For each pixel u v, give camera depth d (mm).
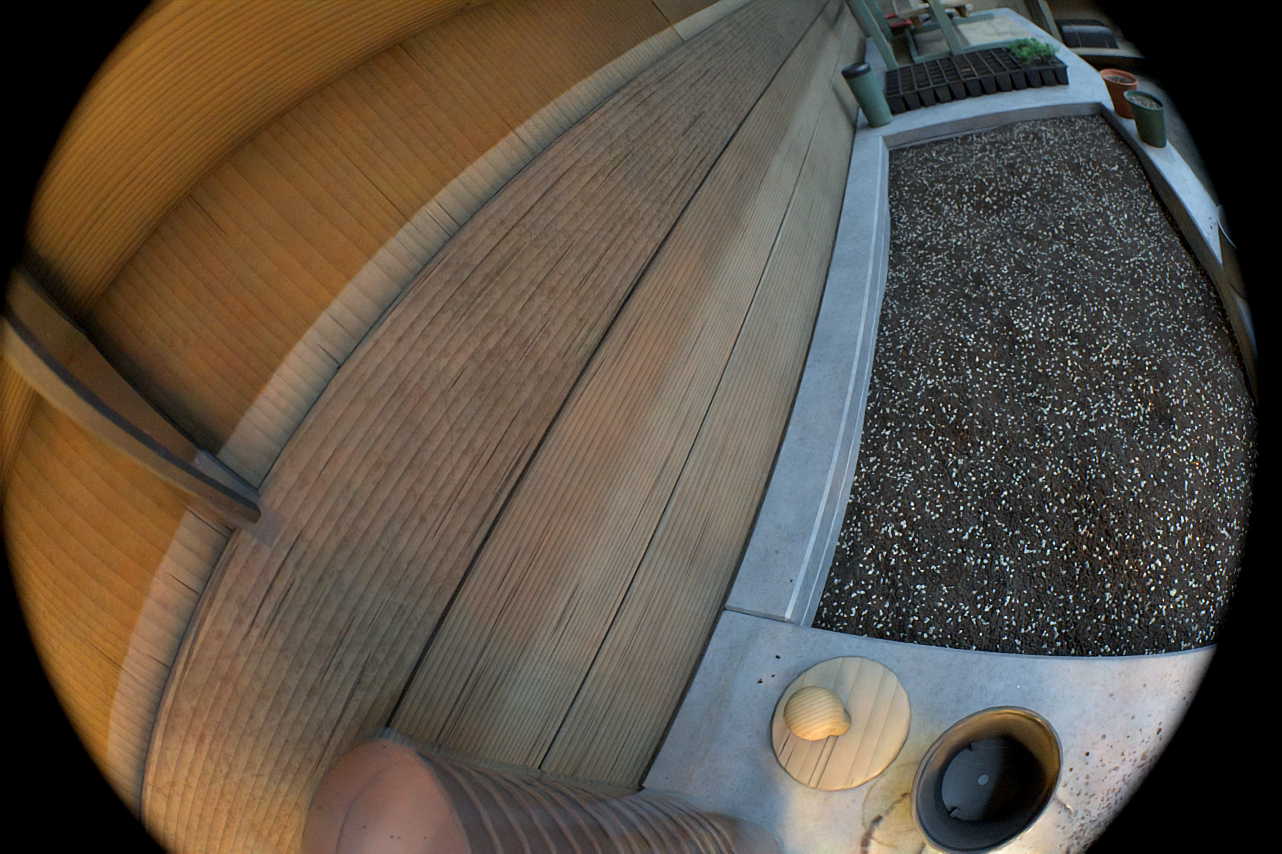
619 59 444
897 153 919
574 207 369
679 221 467
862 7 952
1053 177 567
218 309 207
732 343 517
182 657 161
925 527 466
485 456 311
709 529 478
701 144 502
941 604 400
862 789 284
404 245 293
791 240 645
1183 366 276
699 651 465
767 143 625
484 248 313
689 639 453
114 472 158
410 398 276
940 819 202
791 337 621
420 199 299
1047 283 501
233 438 215
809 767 312
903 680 328
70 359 122
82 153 62
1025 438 424
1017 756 216
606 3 433
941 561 429
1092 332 413
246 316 220
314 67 195
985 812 202
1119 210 446
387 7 194
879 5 1408
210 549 199
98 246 116
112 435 96
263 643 199
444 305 292
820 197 753
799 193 686
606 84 429
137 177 115
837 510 525
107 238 121
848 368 590
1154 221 385
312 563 227
